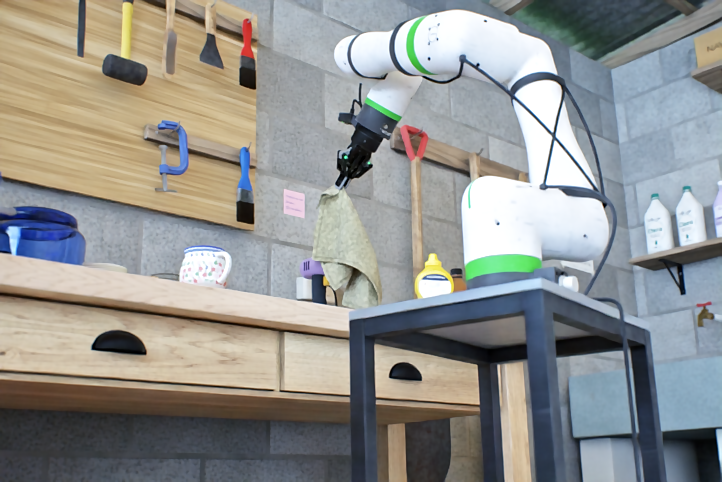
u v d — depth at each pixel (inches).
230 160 93.68
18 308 55.21
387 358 75.85
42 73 81.95
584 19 152.74
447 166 120.67
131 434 81.27
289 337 69.17
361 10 116.36
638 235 149.28
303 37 107.92
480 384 67.95
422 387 77.96
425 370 78.70
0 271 52.77
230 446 88.04
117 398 65.82
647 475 58.86
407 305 53.16
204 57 92.04
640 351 60.93
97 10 87.51
